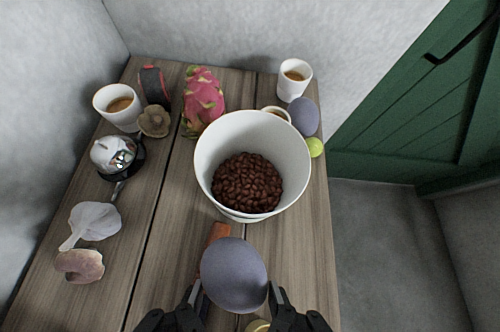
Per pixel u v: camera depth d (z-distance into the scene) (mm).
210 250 171
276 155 298
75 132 321
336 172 1161
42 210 280
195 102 309
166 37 398
